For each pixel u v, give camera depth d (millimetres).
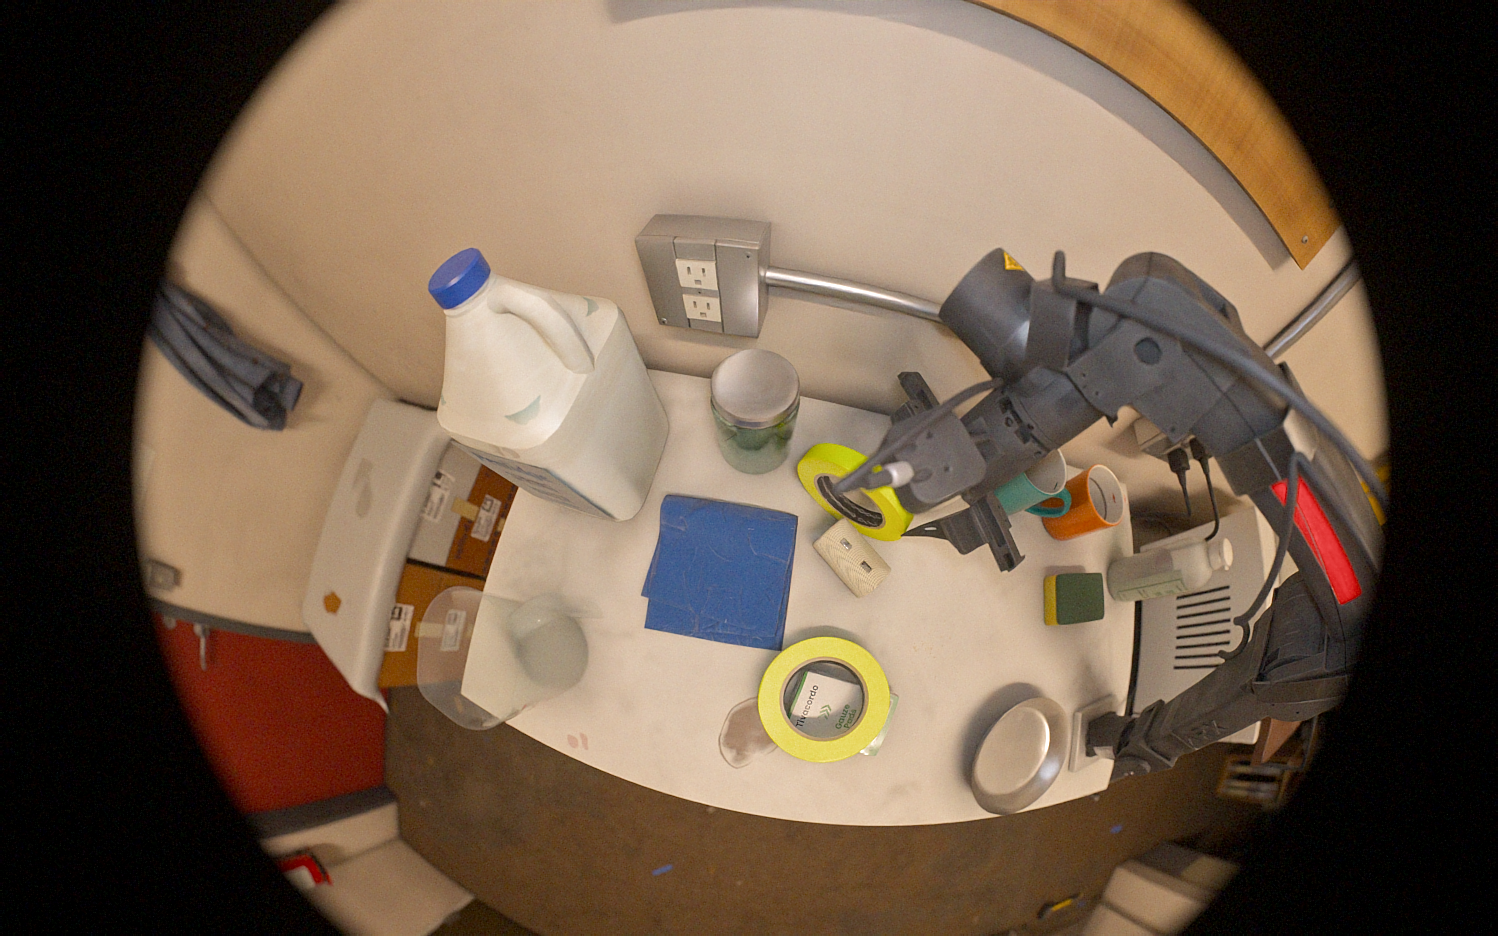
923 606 356
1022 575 365
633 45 122
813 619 353
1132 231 141
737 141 191
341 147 117
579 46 116
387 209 224
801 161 199
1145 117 67
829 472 317
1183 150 64
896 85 131
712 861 787
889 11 86
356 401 741
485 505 1000
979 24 75
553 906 588
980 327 166
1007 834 753
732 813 881
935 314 278
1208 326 60
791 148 190
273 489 430
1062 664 316
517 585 356
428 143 162
